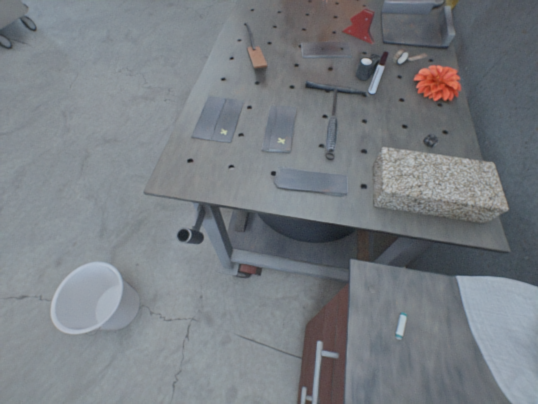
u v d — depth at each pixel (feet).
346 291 1.902
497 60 3.229
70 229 5.132
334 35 3.044
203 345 4.135
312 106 2.472
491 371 1.461
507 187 2.701
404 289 1.659
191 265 4.759
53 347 4.159
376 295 1.645
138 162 5.911
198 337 4.191
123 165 5.876
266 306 4.405
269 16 3.266
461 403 1.395
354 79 2.654
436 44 2.883
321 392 2.163
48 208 5.367
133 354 4.079
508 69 3.043
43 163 5.937
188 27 8.604
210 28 8.549
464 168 1.850
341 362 1.721
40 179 5.723
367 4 3.388
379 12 3.288
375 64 2.771
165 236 5.038
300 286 4.555
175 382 3.895
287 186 2.008
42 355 4.122
